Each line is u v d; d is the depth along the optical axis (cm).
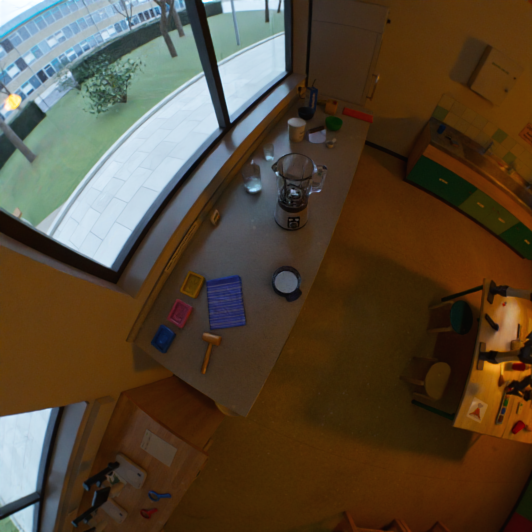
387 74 135.0
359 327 161.9
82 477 60.3
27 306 36.4
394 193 202.1
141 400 96.6
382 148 221.4
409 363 145.7
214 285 93.8
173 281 97.8
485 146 126.6
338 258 183.4
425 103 138.0
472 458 96.1
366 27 74.8
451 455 104.8
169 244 92.3
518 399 68.2
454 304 125.0
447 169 152.0
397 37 95.4
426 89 124.5
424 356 145.3
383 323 160.3
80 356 60.2
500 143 110.3
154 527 59.7
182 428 92.6
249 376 80.9
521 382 56.7
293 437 137.0
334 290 174.4
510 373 77.6
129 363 93.6
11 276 30.3
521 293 73.1
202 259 100.2
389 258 178.6
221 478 127.0
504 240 162.9
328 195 106.1
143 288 86.4
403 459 115.3
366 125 126.2
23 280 34.0
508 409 68.4
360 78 114.5
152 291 91.8
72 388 57.9
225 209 108.6
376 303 166.7
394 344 153.2
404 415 130.6
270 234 101.2
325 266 182.1
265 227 102.7
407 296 165.1
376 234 187.7
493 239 171.0
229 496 119.7
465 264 166.8
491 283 101.5
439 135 142.0
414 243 180.8
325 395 146.7
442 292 161.4
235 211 107.5
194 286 94.6
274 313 88.8
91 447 67.2
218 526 106.2
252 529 104.0
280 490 119.6
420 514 85.0
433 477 100.3
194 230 103.7
